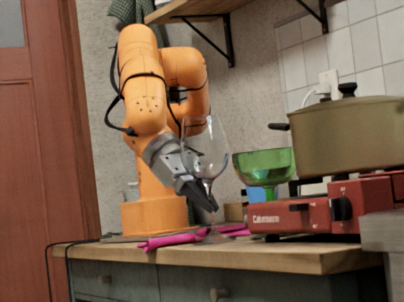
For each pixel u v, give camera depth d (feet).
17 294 9.534
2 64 9.610
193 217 9.364
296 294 4.676
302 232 4.939
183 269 5.908
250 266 4.884
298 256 4.437
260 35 8.083
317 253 4.288
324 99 6.277
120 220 9.745
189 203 9.363
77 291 7.961
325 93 7.099
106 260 6.935
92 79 9.739
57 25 9.856
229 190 8.880
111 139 9.771
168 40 9.832
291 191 5.337
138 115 5.917
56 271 9.666
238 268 5.011
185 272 5.884
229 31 8.588
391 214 4.049
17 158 9.633
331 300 4.380
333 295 4.383
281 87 7.846
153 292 6.401
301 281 4.621
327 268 4.287
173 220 7.192
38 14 9.787
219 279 5.453
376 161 4.977
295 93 7.615
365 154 4.973
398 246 4.017
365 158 4.973
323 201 4.735
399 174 4.534
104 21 9.834
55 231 9.692
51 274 9.661
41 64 9.761
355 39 6.804
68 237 9.739
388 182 4.511
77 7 9.733
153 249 6.074
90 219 9.673
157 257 6.023
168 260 5.864
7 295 9.495
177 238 6.057
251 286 5.102
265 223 5.244
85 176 9.692
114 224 9.717
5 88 9.637
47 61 9.788
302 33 7.438
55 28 9.846
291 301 4.727
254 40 8.186
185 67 6.719
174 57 6.721
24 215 9.619
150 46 6.445
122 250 6.596
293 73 7.614
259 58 8.135
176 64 6.711
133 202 7.264
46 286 9.653
